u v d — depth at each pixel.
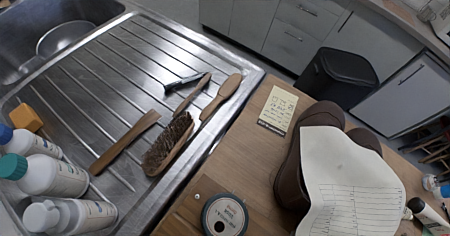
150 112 0.377
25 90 0.372
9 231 0.174
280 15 1.291
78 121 0.353
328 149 0.265
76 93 0.385
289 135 0.390
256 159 0.354
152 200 0.294
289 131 0.395
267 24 1.410
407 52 0.930
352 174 0.259
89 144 0.333
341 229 0.234
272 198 0.320
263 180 0.335
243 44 1.711
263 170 0.345
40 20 0.659
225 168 0.339
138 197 0.299
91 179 0.302
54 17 0.704
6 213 0.194
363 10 0.942
